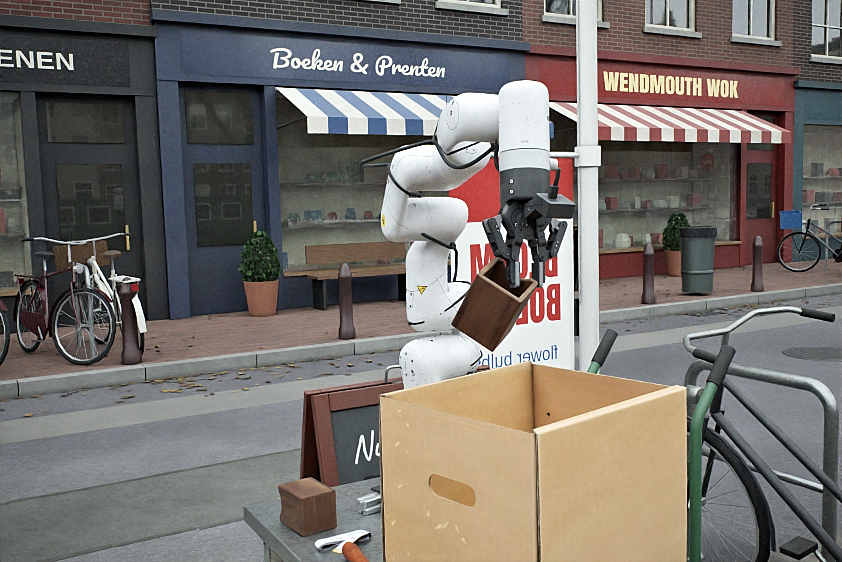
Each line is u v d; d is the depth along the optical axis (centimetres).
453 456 115.4
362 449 226.5
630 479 117.6
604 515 113.8
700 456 182.7
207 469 473.8
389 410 125.2
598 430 112.1
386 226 157.5
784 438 267.0
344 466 223.2
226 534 379.3
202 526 389.2
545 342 294.9
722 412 293.0
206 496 429.6
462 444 113.8
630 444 117.3
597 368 211.6
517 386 146.5
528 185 120.1
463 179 149.2
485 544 112.1
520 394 147.0
